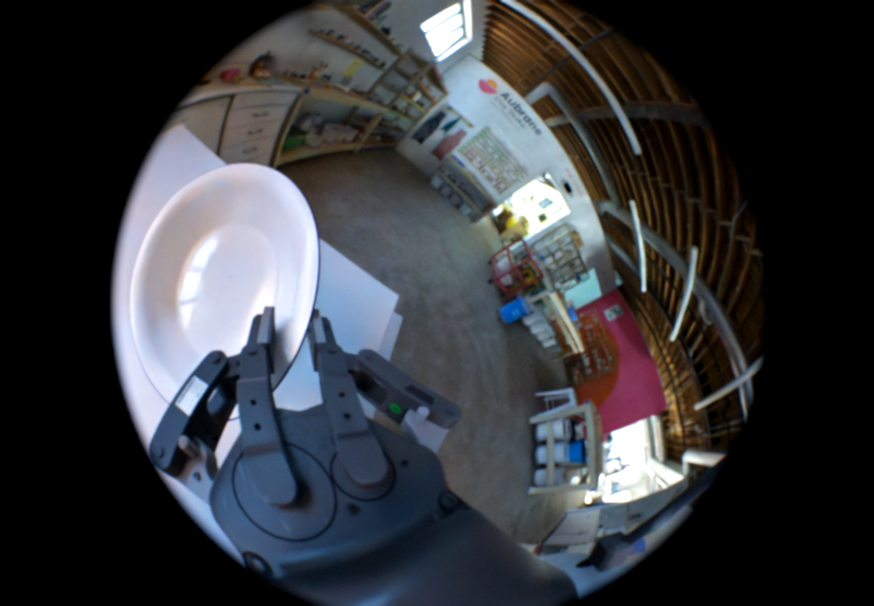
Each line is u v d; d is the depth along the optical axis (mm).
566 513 1594
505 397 1951
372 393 88
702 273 753
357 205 1649
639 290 3548
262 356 52
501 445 1517
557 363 4535
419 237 2196
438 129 2906
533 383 2703
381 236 1708
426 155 3394
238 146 373
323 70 537
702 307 650
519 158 3097
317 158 1475
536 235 4391
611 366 3513
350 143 1723
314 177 1350
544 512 1324
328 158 1616
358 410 53
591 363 4514
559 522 1366
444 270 2245
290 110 550
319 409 51
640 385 2793
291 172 1146
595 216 3529
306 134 977
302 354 246
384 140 2688
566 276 4668
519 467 1519
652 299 2760
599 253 4234
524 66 1205
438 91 2200
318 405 52
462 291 2320
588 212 3527
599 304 5265
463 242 3166
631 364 3347
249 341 57
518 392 2218
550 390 3221
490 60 1600
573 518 1255
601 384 3870
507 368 2277
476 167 3419
